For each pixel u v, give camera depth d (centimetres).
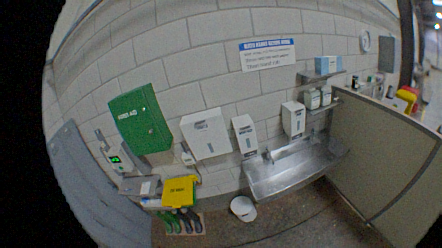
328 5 89.0
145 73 65.0
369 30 117.5
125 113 54.1
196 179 88.6
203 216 123.7
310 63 102.5
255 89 94.5
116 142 66.8
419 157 33.9
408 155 44.4
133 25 50.4
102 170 62.4
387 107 64.0
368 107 82.4
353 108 98.5
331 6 90.2
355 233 66.1
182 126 72.4
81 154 34.7
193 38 69.6
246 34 79.4
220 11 68.8
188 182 87.4
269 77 94.9
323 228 90.9
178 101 79.0
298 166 122.5
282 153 120.9
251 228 109.3
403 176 44.8
